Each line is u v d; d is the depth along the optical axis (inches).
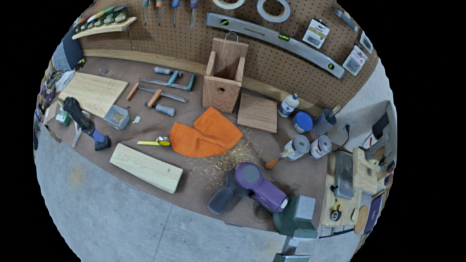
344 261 42.41
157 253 46.56
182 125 28.91
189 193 24.40
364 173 24.50
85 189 51.68
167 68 34.61
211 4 19.24
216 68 28.37
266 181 22.07
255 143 29.00
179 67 34.15
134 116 28.82
